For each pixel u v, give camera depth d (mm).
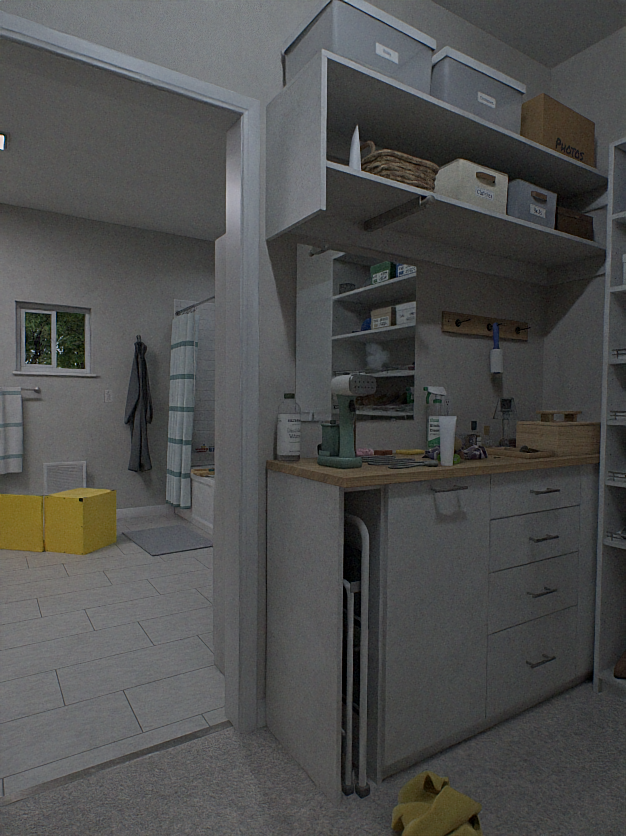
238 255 1720
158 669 2175
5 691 2001
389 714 1516
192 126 3094
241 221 1706
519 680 1835
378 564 1509
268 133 1724
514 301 2453
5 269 4368
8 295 4386
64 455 4659
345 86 1596
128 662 2231
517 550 1803
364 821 1397
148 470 5059
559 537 1932
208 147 3349
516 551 1800
